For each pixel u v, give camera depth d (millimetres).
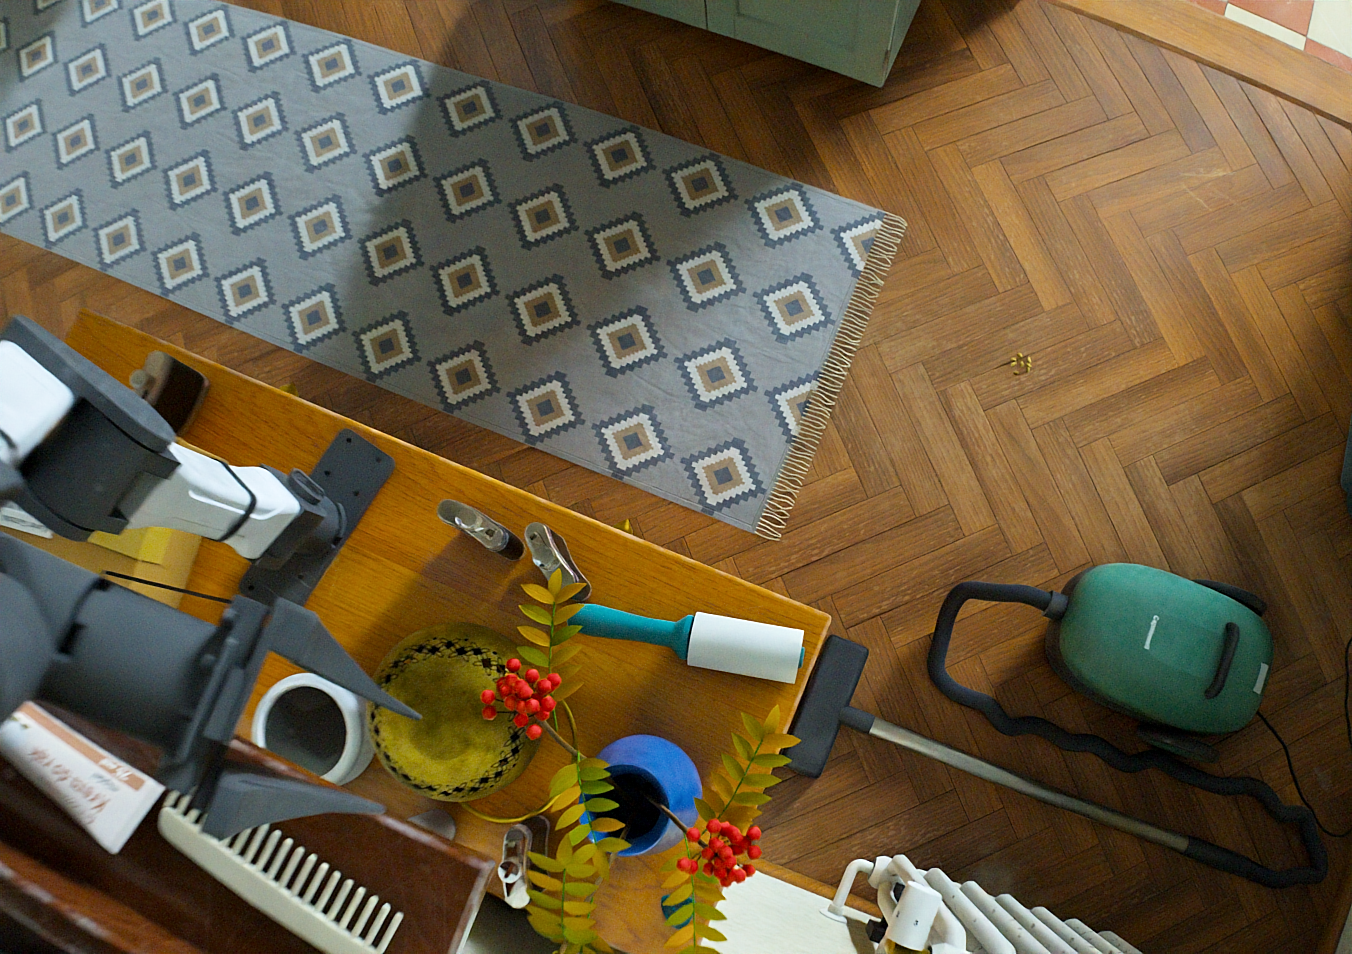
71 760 512
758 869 1627
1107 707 1638
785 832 1672
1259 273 1860
